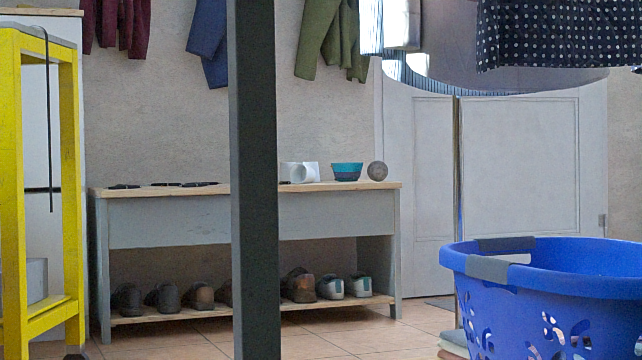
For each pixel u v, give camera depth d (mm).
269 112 888
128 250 3167
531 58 1588
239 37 878
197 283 3003
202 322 3122
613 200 3855
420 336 2823
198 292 2926
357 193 3060
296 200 2987
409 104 3504
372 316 3177
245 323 885
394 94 3482
